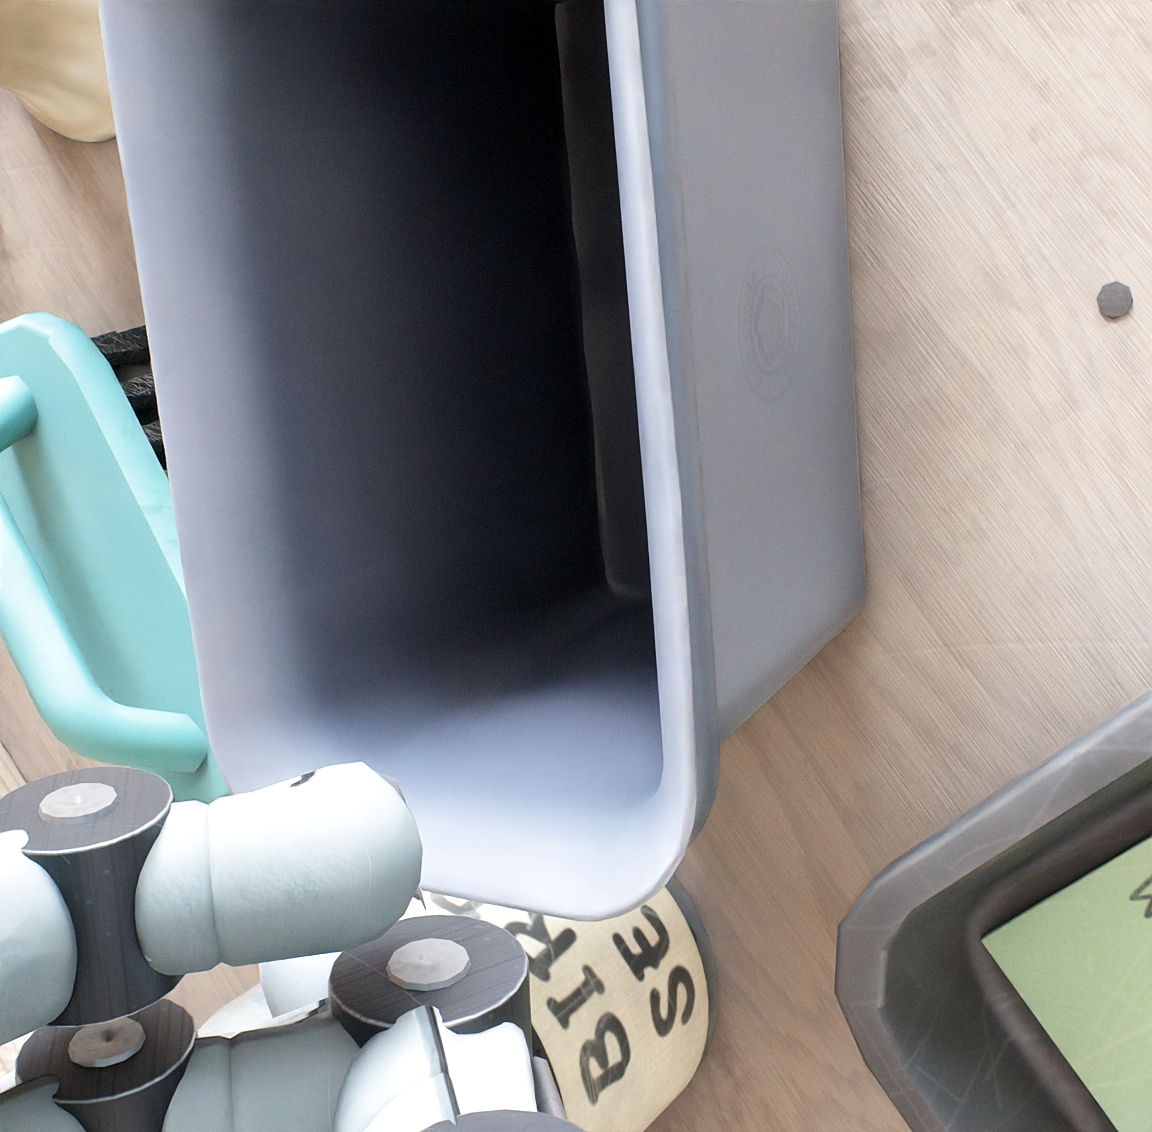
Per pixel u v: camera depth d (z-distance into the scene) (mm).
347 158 400
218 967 637
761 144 380
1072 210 400
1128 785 398
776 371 391
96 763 650
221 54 373
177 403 382
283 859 125
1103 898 428
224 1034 138
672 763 331
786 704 474
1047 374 412
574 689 425
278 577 397
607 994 460
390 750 410
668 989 480
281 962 148
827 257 414
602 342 475
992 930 449
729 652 374
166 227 373
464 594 445
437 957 139
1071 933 435
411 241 418
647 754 388
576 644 461
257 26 379
